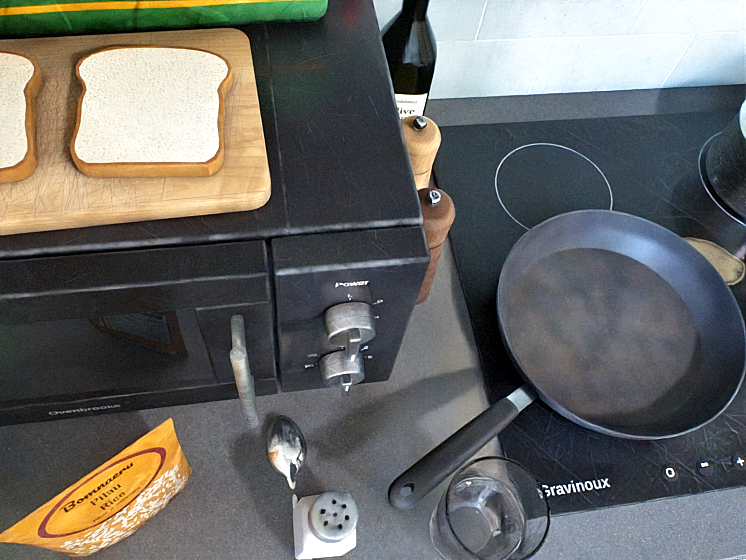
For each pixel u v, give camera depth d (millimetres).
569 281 778
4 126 453
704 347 751
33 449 639
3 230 440
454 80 883
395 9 766
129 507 557
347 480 655
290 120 518
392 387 706
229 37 532
